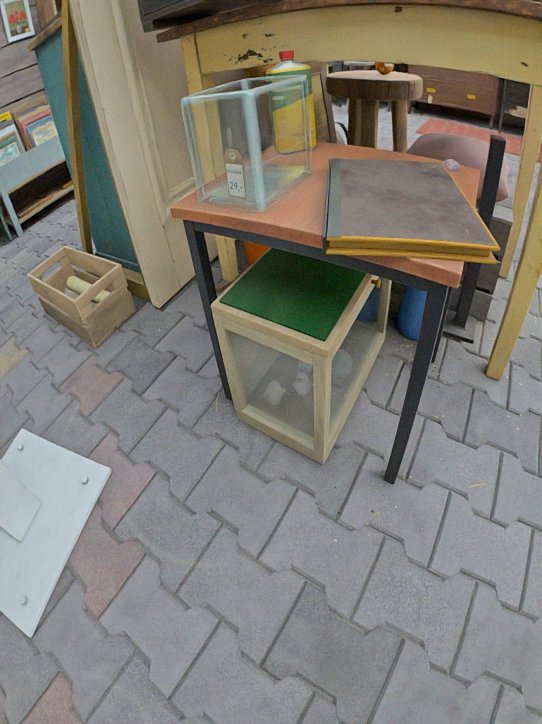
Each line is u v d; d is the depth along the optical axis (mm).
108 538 655
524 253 596
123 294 1119
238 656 496
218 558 615
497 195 727
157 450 795
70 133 922
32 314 1308
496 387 784
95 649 504
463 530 578
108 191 1084
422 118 2900
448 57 485
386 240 369
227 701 446
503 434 695
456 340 914
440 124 2681
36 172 2017
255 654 495
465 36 445
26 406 942
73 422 879
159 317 1142
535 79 414
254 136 1325
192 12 663
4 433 876
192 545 636
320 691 448
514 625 442
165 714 433
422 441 723
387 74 1044
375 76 1020
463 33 444
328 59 614
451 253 367
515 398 750
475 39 438
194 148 1083
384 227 385
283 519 654
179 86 941
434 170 512
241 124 1237
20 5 1657
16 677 453
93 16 625
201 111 863
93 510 701
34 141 2107
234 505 685
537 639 413
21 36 1782
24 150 2101
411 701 408
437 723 375
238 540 635
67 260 1307
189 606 559
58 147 2094
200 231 582
